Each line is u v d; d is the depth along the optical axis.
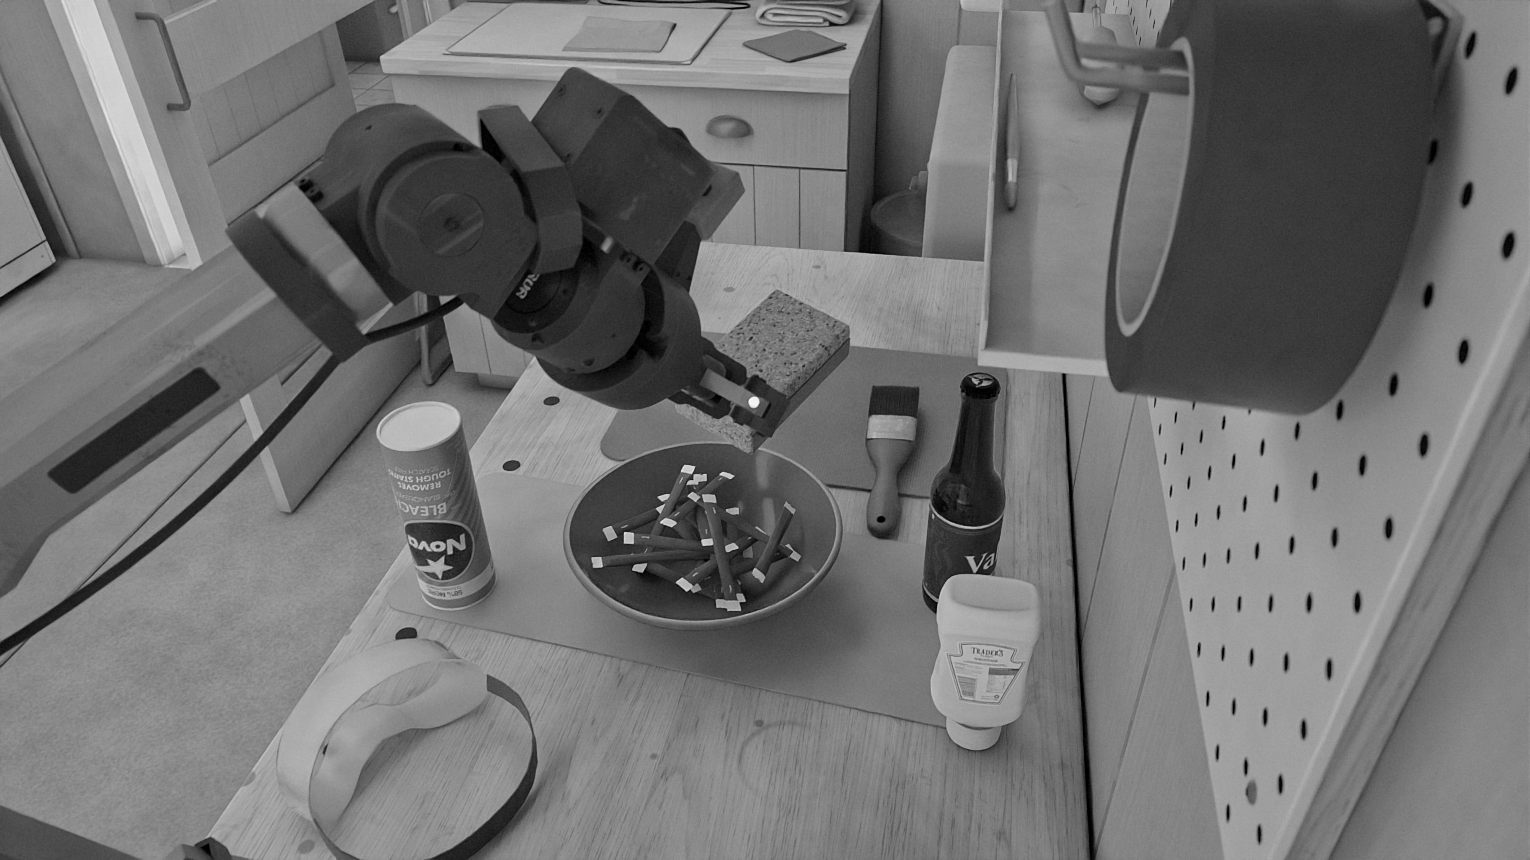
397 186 0.386
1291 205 0.246
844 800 0.785
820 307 1.374
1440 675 0.279
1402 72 0.245
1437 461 0.241
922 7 2.587
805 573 0.905
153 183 3.396
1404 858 0.289
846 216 2.325
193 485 2.550
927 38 2.626
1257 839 0.339
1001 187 0.573
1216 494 0.430
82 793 1.859
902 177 2.843
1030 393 1.207
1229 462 0.415
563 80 0.464
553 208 0.427
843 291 1.407
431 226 0.400
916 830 0.764
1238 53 0.250
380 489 2.525
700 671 0.884
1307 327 0.258
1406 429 0.259
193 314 0.386
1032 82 0.709
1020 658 0.756
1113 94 0.645
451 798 0.792
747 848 0.755
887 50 2.661
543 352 0.477
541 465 1.116
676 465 1.014
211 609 2.215
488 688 0.837
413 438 0.857
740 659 0.894
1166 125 0.329
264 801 0.793
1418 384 0.255
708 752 0.821
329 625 2.172
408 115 0.419
